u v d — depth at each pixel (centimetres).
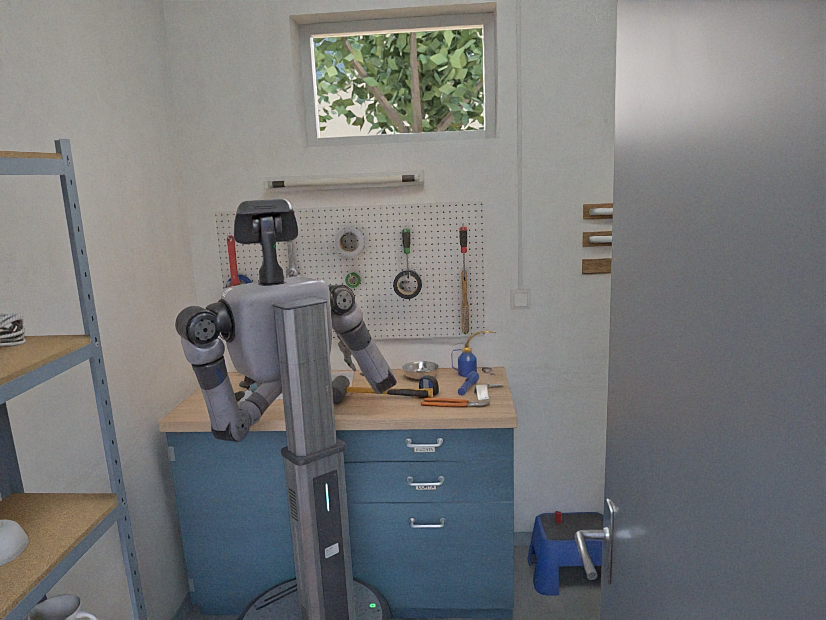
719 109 57.3
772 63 46.8
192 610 244.9
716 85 57.9
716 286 59.2
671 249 72.8
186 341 165.9
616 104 99.0
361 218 249.0
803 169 42.8
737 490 55.0
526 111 237.7
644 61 82.1
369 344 200.9
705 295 62.1
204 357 166.9
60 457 169.4
